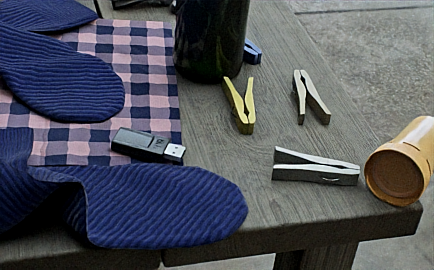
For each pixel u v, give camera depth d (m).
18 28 0.612
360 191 0.534
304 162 0.542
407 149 0.507
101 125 0.561
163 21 0.691
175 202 0.498
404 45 2.305
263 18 0.714
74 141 0.542
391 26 2.390
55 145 0.537
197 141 0.560
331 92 0.628
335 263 0.573
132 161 0.533
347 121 0.598
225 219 0.491
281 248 0.514
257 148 0.560
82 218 0.457
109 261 0.478
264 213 0.507
